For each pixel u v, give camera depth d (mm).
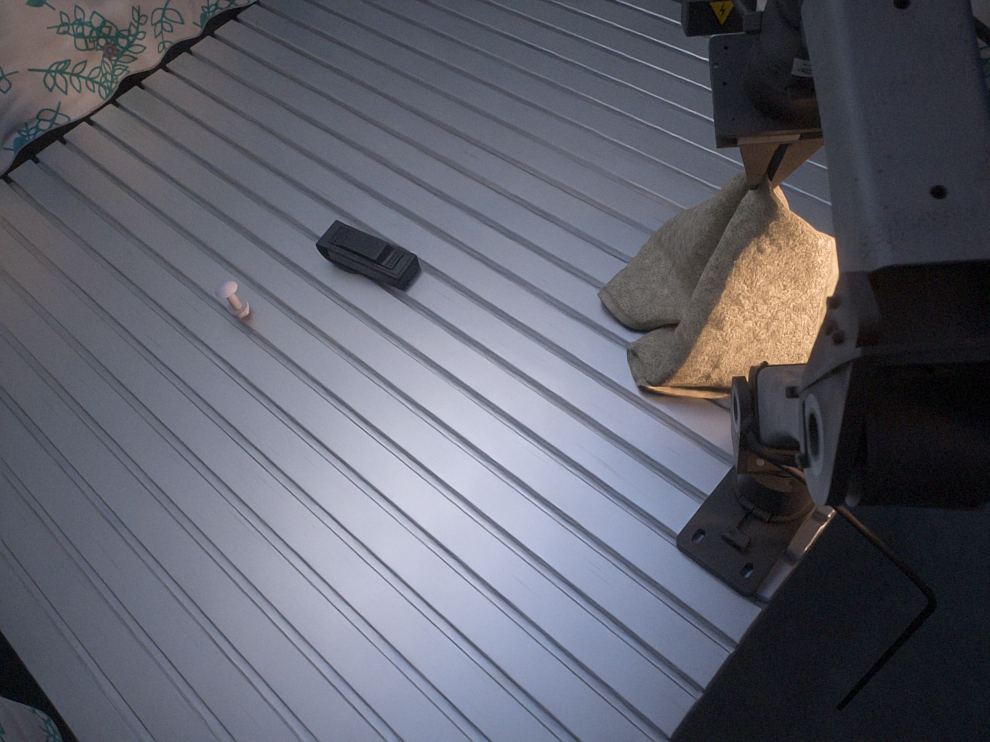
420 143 1034
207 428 838
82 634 734
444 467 774
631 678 647
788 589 1417
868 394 345
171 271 988
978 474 338
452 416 804
